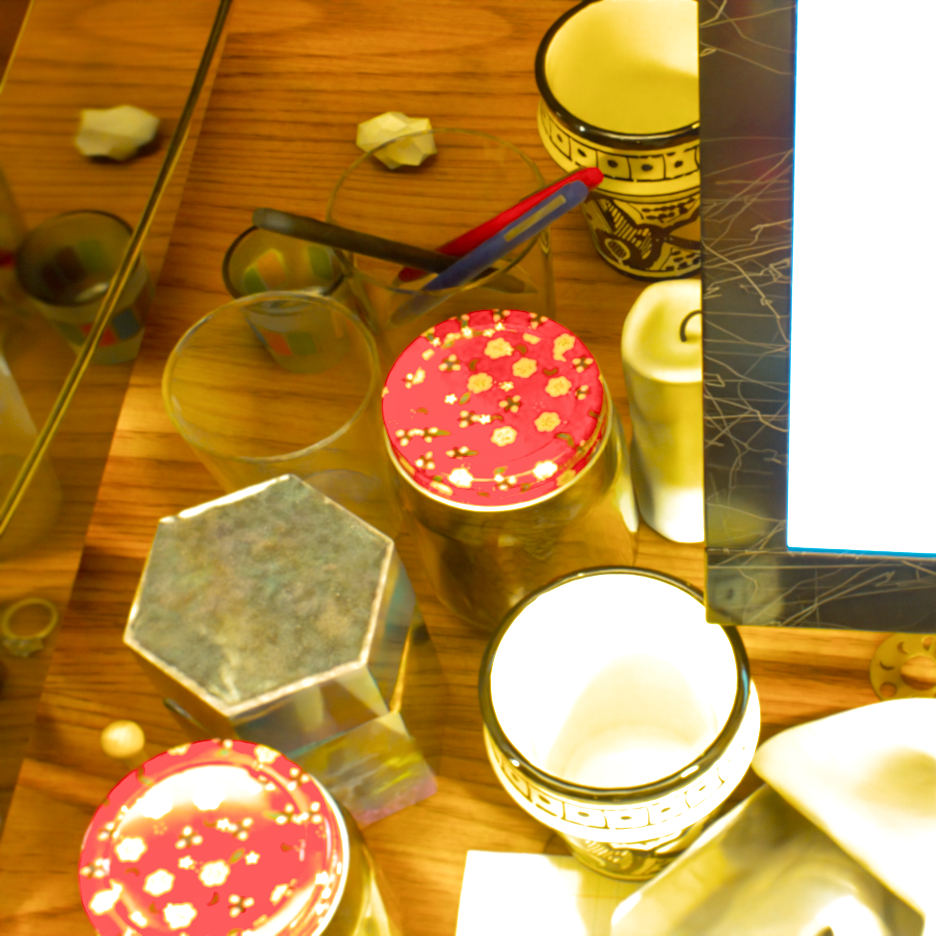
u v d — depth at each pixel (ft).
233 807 1.921
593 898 2.266
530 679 2.139
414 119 2.877
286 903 1.857
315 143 2.937
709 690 2.147
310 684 1.988
